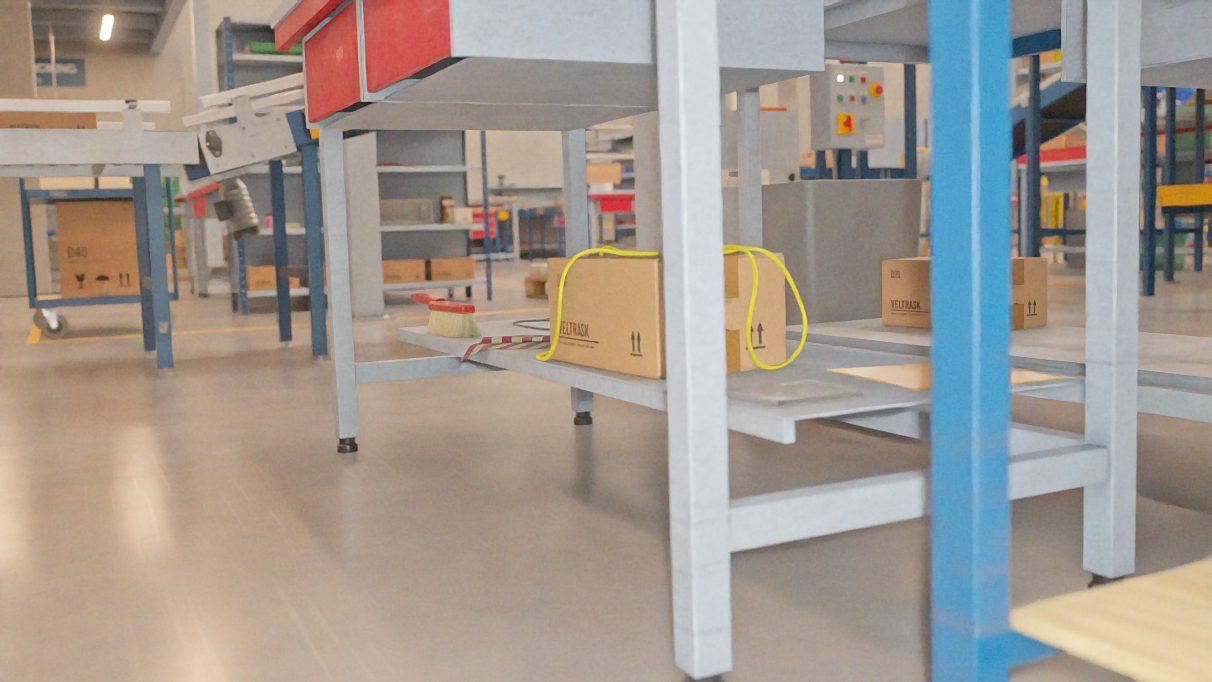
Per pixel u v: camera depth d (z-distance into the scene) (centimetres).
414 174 763.6
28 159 349.6
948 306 69.8
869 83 487.0
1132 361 122.1
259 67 713.5
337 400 226.0
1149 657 62.9
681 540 100.1
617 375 142.5
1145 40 165.5
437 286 731.9
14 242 1062.4
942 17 68.5
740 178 256.3
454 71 148.1
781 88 1478.8
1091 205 122.0
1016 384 123.4
